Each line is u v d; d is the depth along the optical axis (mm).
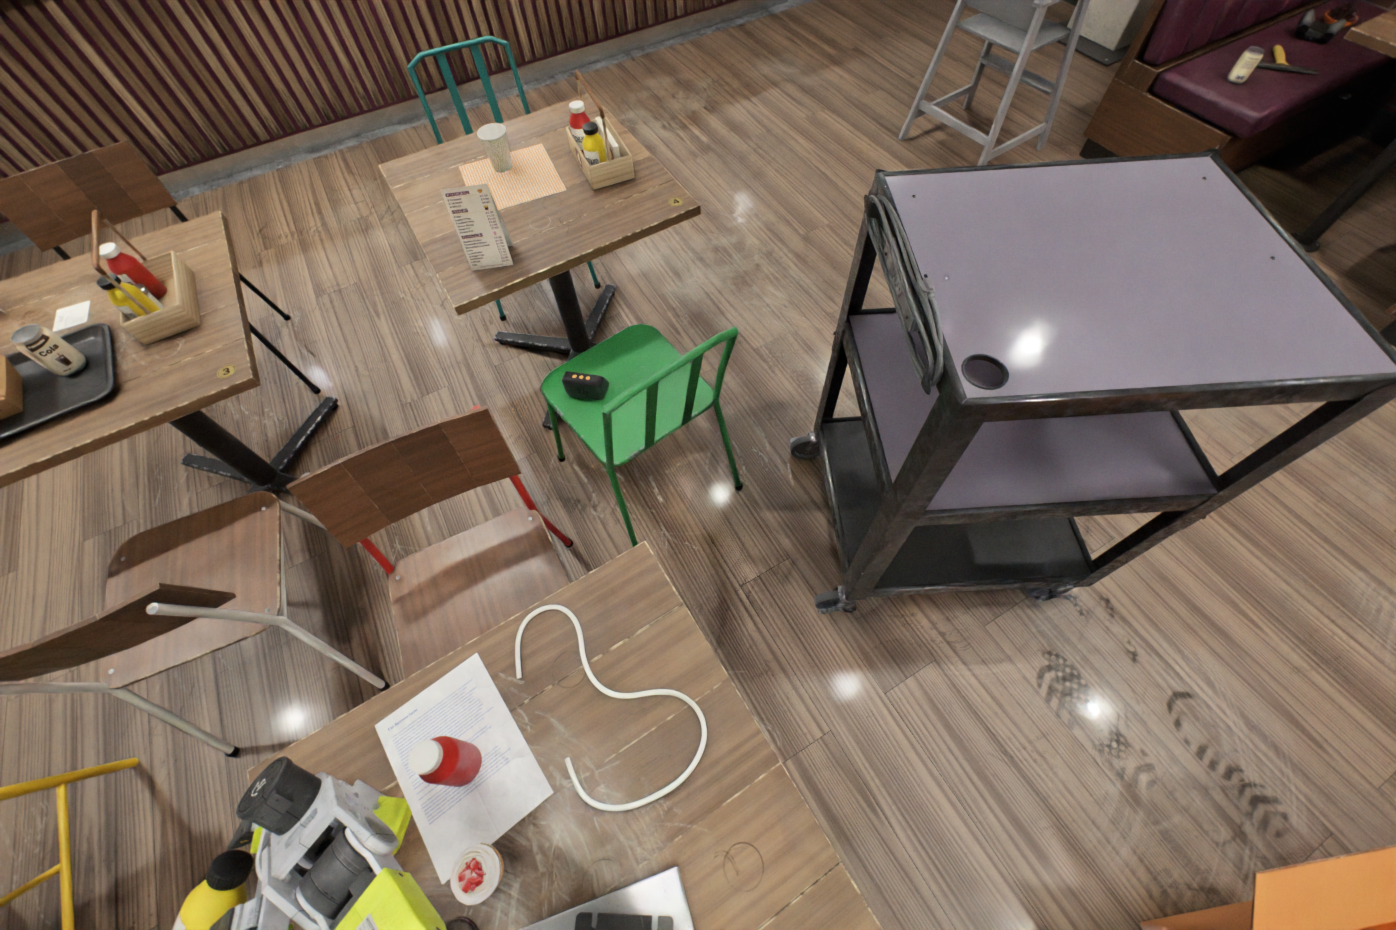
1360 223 2560
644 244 2661
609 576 1054
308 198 2942
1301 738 1527
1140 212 1073
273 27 2734
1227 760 1507
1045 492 1197
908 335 987
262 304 2544
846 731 1575
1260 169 2785
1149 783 1486
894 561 1620
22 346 1266
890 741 1558
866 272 1383
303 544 1928
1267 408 2070
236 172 3082
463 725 931
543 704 944
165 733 1635
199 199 2972
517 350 2347
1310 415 1012
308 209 2894
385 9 2889
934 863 1415
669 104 3287
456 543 1424
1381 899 1072
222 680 1706
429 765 774
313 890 530
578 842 843
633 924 775
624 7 3422
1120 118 2645
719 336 1274
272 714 1651
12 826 1528
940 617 1726
